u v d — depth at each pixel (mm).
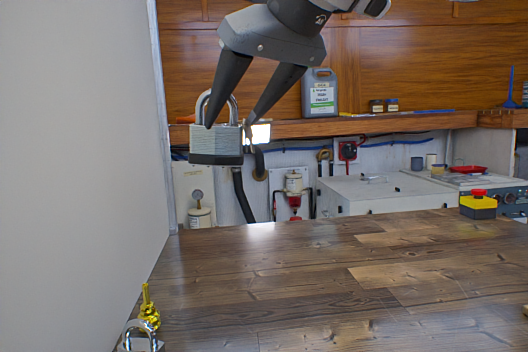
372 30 2012
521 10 2120
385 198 1517
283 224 1048
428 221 1010
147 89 852
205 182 1838
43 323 342
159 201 903
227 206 2072
